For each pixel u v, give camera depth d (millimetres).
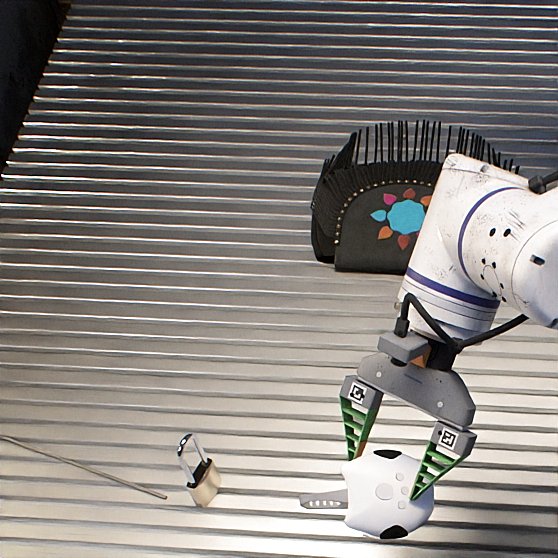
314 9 1882
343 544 1349
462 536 1349
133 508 1399
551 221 896
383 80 1783
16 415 1465
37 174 1698
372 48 1826
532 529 1359
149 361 1504
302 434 1436
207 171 1694
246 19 1874
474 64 1801
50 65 1839
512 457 1405
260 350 1507
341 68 1801
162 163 1701
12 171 1703
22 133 1746
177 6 1898
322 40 1839
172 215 1657
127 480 1407
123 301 1562
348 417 1147
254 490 1394
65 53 1852
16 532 1373
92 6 1907
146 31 1870
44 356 1514
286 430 1438
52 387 1499
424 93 1763
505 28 1840
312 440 1429
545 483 1384
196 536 1361
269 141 1718
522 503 1370
